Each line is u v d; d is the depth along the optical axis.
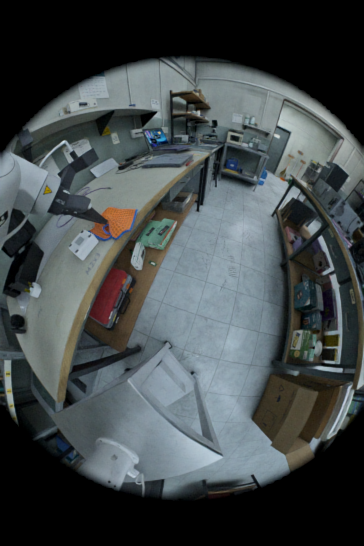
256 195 1.770
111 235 0.258
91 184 0.481
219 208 1.477
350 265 0.253
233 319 0.906
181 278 1.048
